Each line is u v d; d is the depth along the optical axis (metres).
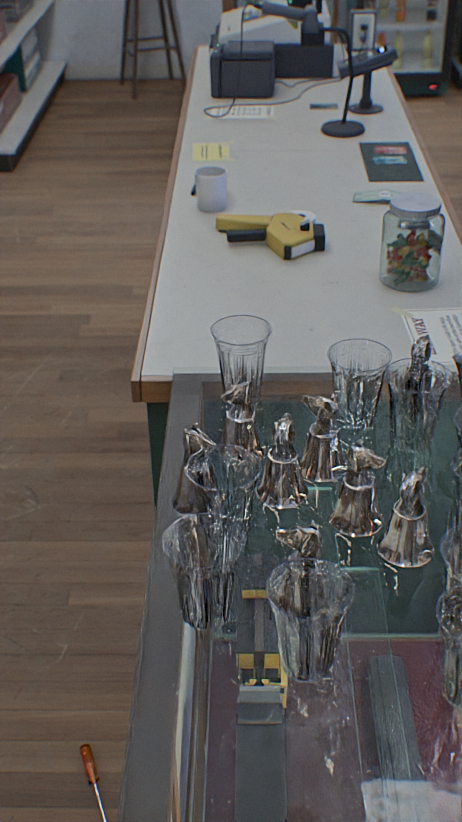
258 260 2.109
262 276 2.044
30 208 4.778
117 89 6.450
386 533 1.278
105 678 2.338
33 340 3.698
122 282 4.090
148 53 6.574
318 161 2.610
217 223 2.220
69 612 2.520
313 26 2.622
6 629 2.477
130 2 6.395
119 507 2.868
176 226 2.268
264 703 1.339
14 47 5.319
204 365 1.751
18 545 2.738
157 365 1.754
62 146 5.530
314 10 2.601
